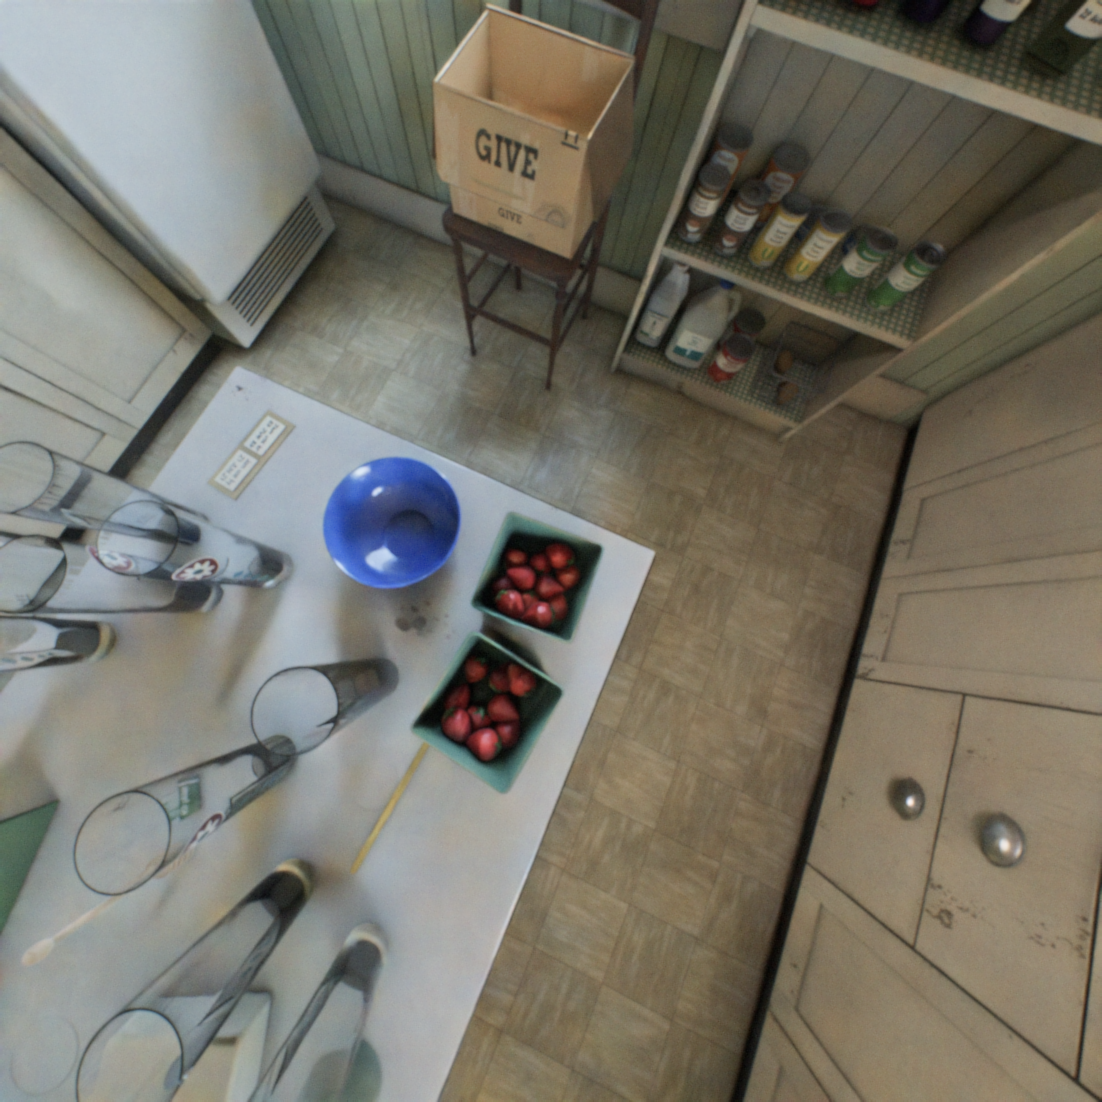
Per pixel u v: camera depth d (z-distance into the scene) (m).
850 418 1.302
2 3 0.598
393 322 1.336
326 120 1.198
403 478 0.380
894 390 1.190
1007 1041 0.541
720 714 1.093
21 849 0.317
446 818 0.344
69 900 0.324
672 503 1.222
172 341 1.104
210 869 0.332
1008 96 0.517
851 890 0.809
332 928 0.325
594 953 0.966
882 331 0.843
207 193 0.942
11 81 0.636
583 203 0.764
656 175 0.965
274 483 0.406
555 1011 0.940
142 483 1.193
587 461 1.245
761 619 1.152
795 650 1.135
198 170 0.907
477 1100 0.900
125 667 0.364
